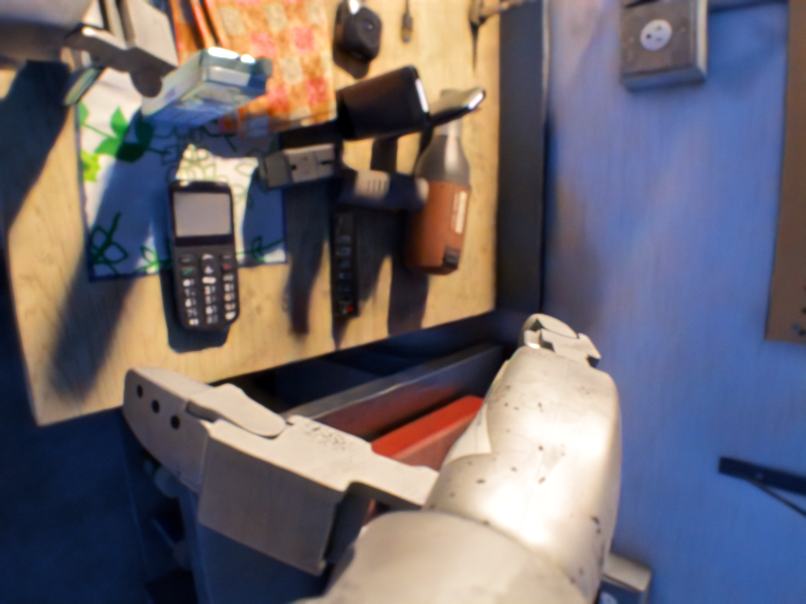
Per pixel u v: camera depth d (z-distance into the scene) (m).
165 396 0.114
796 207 0.455
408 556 0.062
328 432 0.115
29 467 0.983
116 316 0.341
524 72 0.664
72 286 0.315
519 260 0.722
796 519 0.520
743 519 0.565
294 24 0.383
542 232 0.694
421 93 0.381
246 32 0.353
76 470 1.064
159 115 0.315
